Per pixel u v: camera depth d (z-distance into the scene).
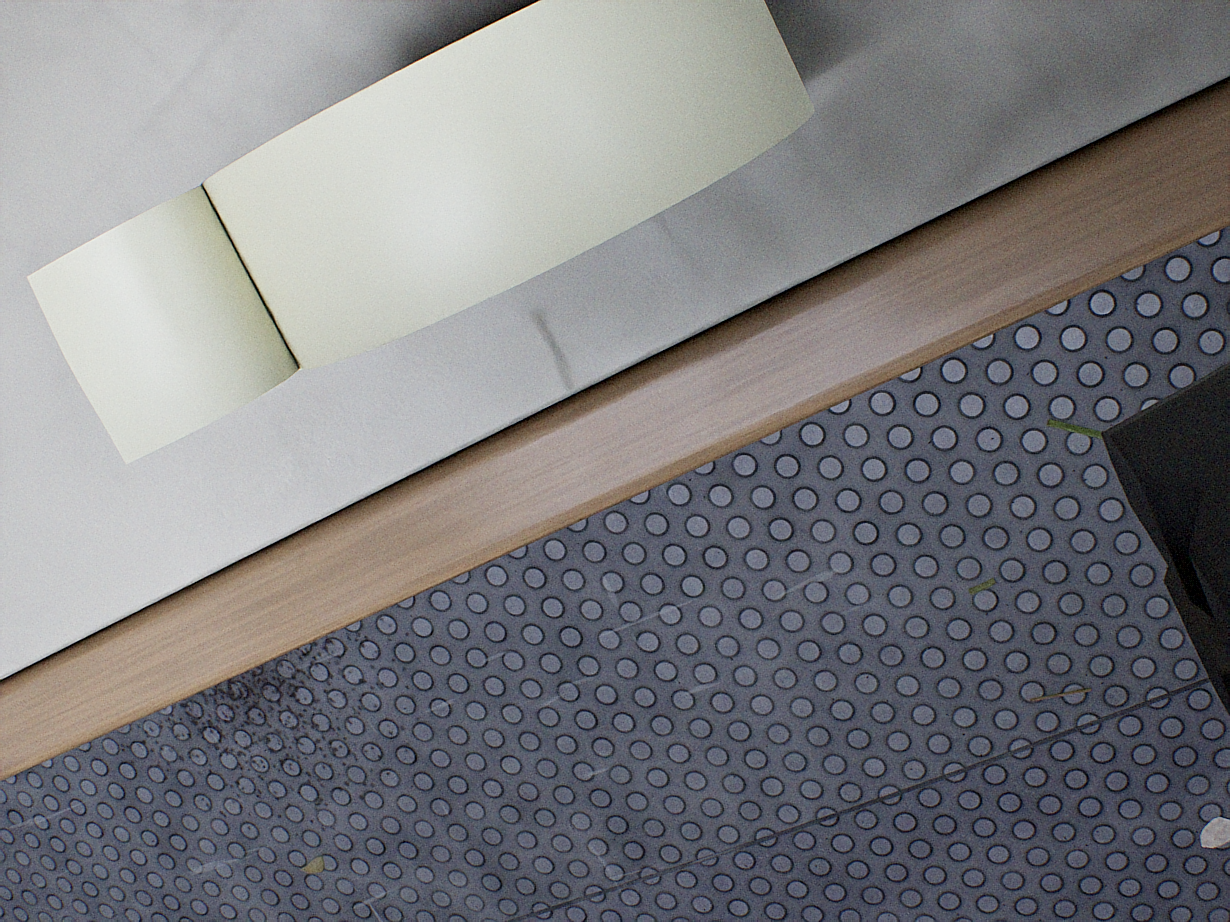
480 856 1.378
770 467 1.166
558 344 0.183
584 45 0.120
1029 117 0.160
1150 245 0.161
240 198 0.130
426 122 0.119
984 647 1.177
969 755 1.215
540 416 0.188
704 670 1.246
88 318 0.133
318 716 1.364
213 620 0.211
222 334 0.134
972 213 0.165
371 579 0.202
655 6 0.123
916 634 1.187
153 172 0.188
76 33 0.184
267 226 0.129
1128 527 1.111
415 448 0.193
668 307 0.178
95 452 0.206
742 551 1.198
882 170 0.166
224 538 0.206
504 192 0.120
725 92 0.126
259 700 1.375
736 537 1.195
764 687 1.238
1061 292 0.166
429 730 1.339
